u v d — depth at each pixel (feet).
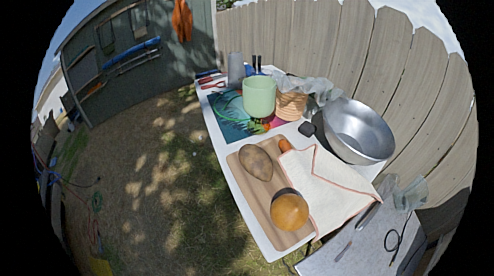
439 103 0.400
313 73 2.022
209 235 2.511
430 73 0.416
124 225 2.152
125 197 2.798
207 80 2.058
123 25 3.213
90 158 3.502
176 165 3.796
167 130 4.844
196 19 5.234
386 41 0.766
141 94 6.328
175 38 5.435
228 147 1.192
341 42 1.321
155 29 4.479
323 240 2.290
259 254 2.245
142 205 2.765
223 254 2.215
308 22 1.609
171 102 6.267
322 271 0.542
